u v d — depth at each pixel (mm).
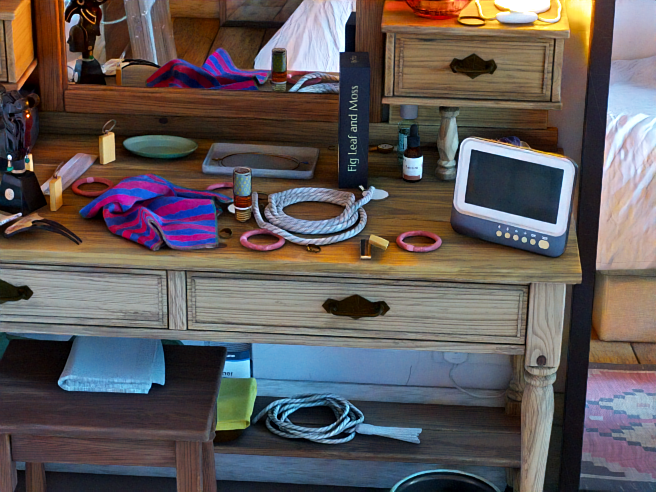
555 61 2684
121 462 2672
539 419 2637
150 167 2855
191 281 2583
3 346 3075
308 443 3020
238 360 3076
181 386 2737
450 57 2694
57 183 2674
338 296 2576
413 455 2988
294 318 2598
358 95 2712
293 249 2564
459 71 2675
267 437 3037
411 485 2961
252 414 3110
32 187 2676
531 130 2925
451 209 2709
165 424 2628
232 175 2827
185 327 2617
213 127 2965
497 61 2692
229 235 2597
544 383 2610
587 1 2874
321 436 3014
